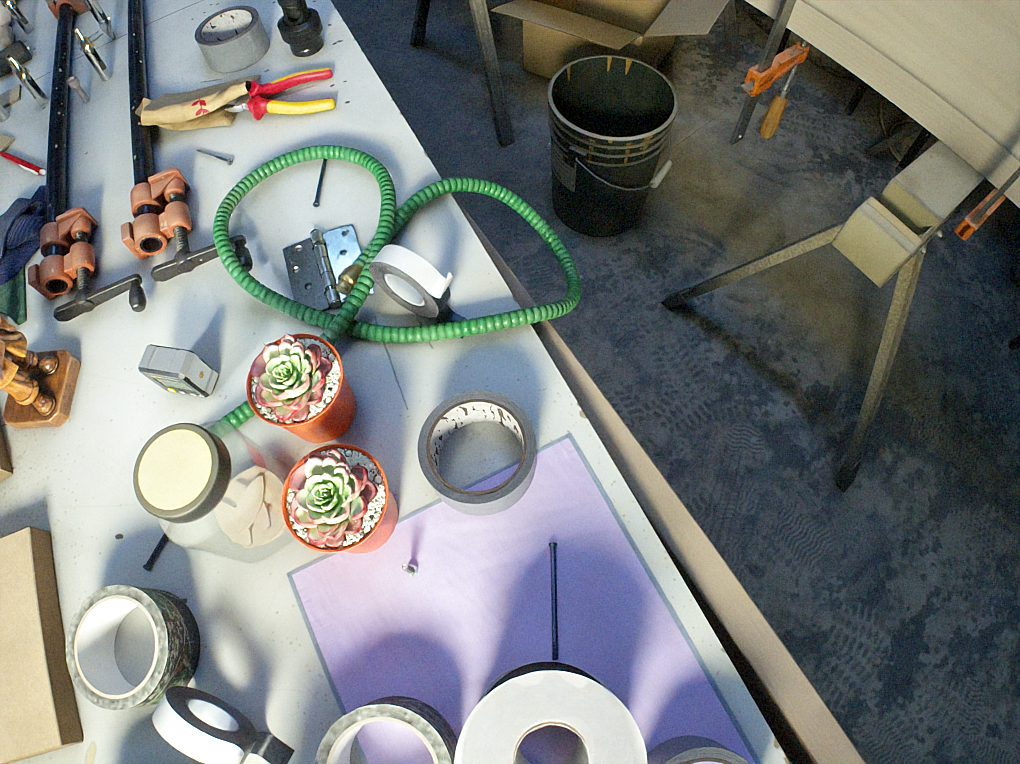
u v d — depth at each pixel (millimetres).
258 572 500
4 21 886
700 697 450
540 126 1717
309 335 508
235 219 667
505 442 547
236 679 462
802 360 1381
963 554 1170
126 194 694
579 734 365
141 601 439
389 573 499
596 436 547
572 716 369
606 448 562
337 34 811
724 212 1570
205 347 596
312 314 587
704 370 1376
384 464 540
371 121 727
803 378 1361
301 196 678
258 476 509
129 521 520
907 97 757
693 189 1605
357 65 777
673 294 1438
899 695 1057
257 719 448
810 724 452
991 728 1009
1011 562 1154
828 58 1857
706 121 1720
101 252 656
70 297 630
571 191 1415
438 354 586
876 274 739
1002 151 678
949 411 1314
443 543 509
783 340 1404
